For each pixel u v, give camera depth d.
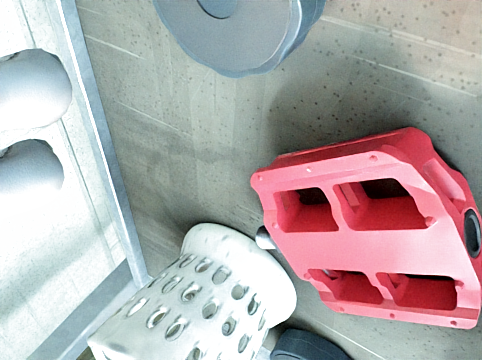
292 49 0.164
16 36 0.329
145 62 0.238
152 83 0.246
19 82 0.074
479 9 0.134
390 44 0.157
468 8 0.135
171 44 0.218
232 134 0.236
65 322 0.431
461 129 0.162
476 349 0.238
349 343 0.310
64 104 0.081
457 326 0.194
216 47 0.171
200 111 0.238
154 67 0.236
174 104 0.247
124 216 0.370
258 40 0.158
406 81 0.162
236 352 0.260
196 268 0.284
